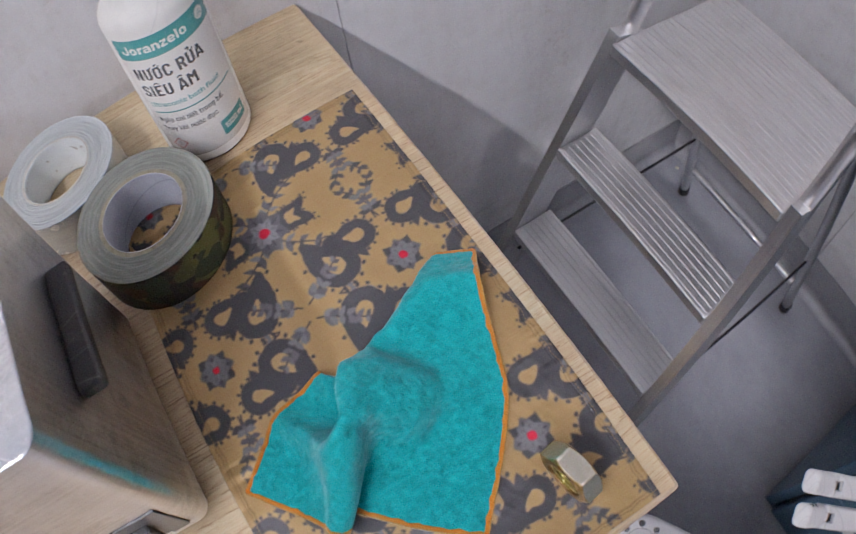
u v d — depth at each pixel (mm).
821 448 1113
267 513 432
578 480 387
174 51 452
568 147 937
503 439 443
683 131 1571
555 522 416
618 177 907
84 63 567
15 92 535
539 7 912
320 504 425
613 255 1506
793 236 688
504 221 1428
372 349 463
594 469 391
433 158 1082
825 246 1286
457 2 815
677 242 856
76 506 294
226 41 649
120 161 549
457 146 1094
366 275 509
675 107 726
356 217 533
